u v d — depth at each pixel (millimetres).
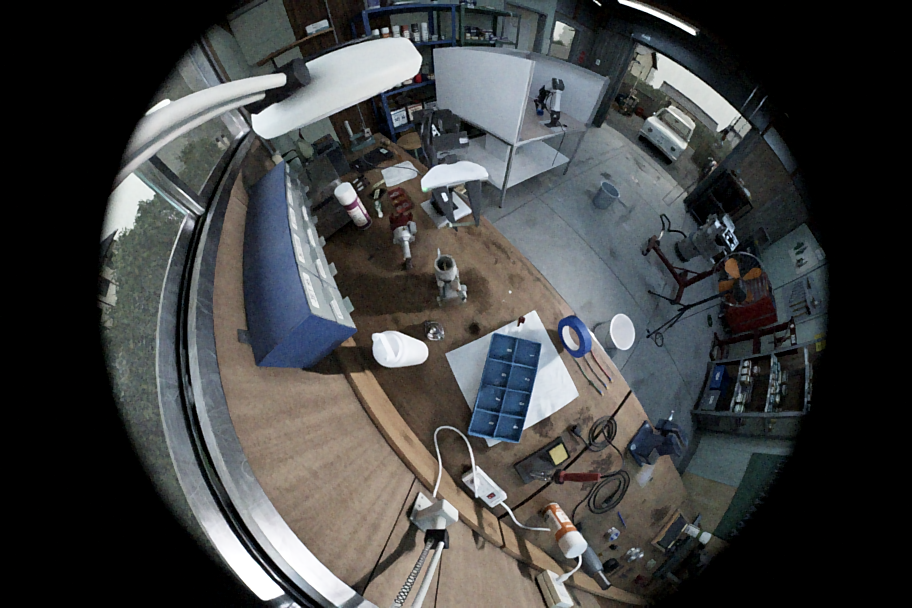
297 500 92
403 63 86
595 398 480
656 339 1366
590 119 1291
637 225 1854
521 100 813
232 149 255
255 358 177
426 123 374
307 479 127
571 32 14730
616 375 501
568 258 1647
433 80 1259
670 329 1393
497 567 162
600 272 1605
